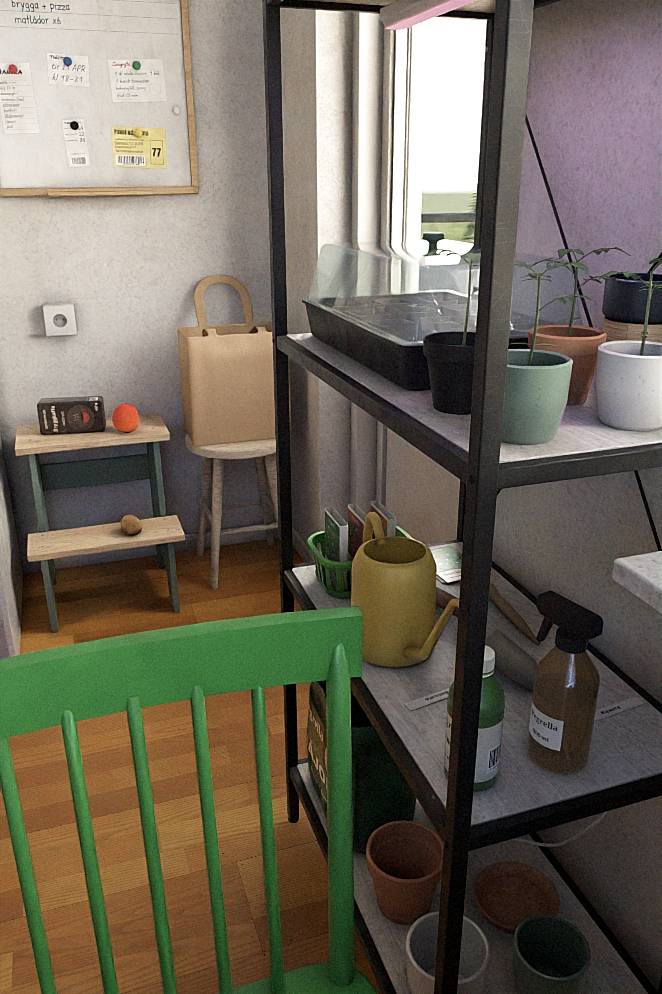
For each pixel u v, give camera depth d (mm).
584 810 858
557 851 1344
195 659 693
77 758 678
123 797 1643
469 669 730
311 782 1484
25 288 2290
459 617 725
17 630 2150
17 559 2432
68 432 2290
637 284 833
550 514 1241
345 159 2093
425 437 752
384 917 1212
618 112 985
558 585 1244
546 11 1094
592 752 933
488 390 633
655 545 1020
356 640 721
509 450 708
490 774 867
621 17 959
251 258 2468
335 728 733
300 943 1328
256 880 1448
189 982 1263
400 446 2218
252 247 2458
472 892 1254
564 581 1227
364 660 1106
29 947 1320
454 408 811
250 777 1698
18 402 2393
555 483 1218
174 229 2366
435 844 1224
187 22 2172
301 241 2283
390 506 2345
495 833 824
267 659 711
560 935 1108
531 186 1181
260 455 2341
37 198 2220
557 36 1079
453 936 856
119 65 2160
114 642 673
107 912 1384
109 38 2131
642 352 761
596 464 698
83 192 2193
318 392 2306
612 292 857
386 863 1249
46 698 659
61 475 2426
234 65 2264
